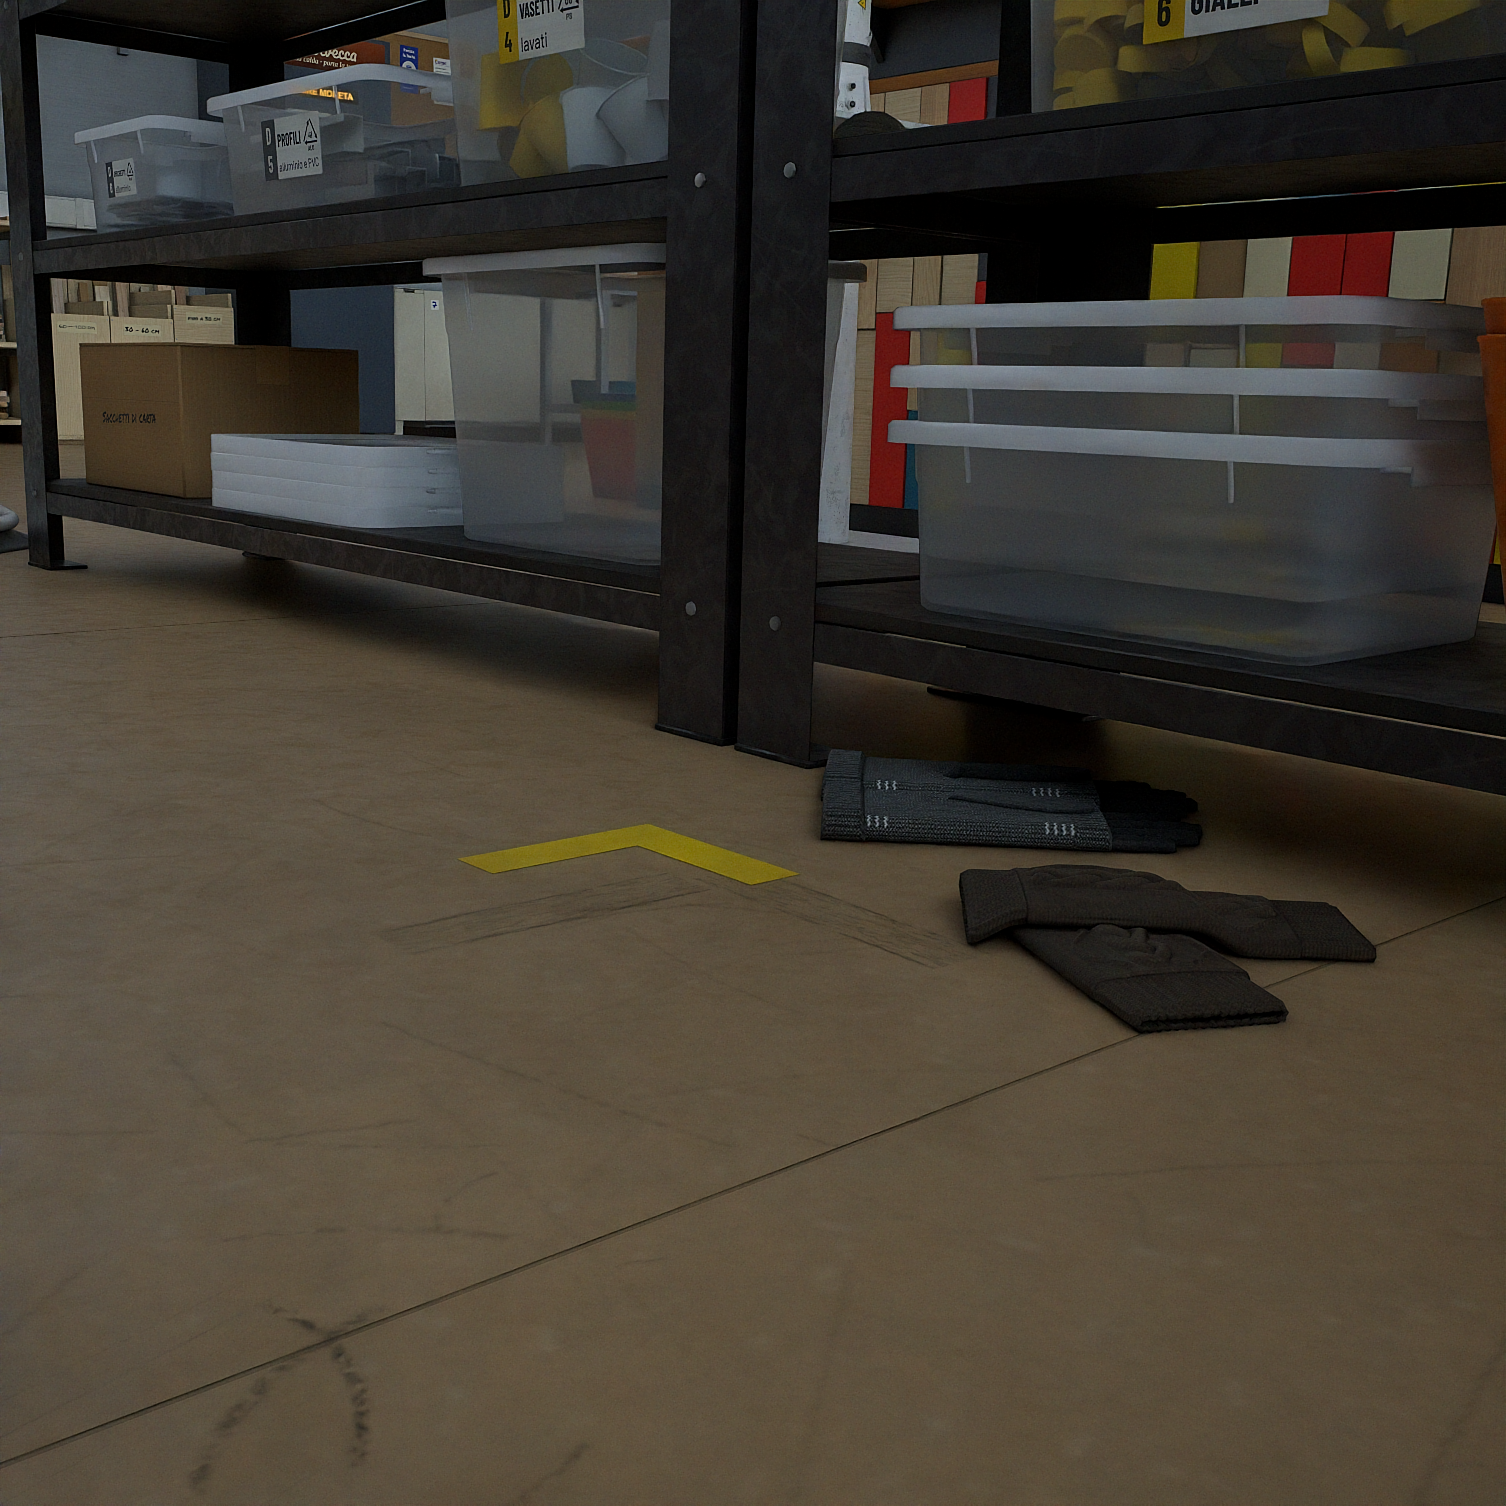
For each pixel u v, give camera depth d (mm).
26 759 1287
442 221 1627
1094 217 1542
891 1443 476
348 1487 451
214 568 2609
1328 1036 795
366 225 1732
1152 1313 548
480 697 1595
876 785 1217
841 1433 480
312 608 2184
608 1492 452
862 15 3019
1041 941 886
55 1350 510
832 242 1788
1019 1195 627
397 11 2360
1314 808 1247
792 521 1310
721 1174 637
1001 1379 509
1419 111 909
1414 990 861
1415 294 2661
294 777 1253
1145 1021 799
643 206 1401
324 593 2341
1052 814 1131
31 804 1153
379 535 1794
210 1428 474
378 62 7280
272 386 2274
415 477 1887
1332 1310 553
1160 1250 589
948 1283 563
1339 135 944
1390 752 965
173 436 2222
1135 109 1044
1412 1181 648
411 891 980
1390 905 1008
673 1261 572
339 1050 745
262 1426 476
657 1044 762
